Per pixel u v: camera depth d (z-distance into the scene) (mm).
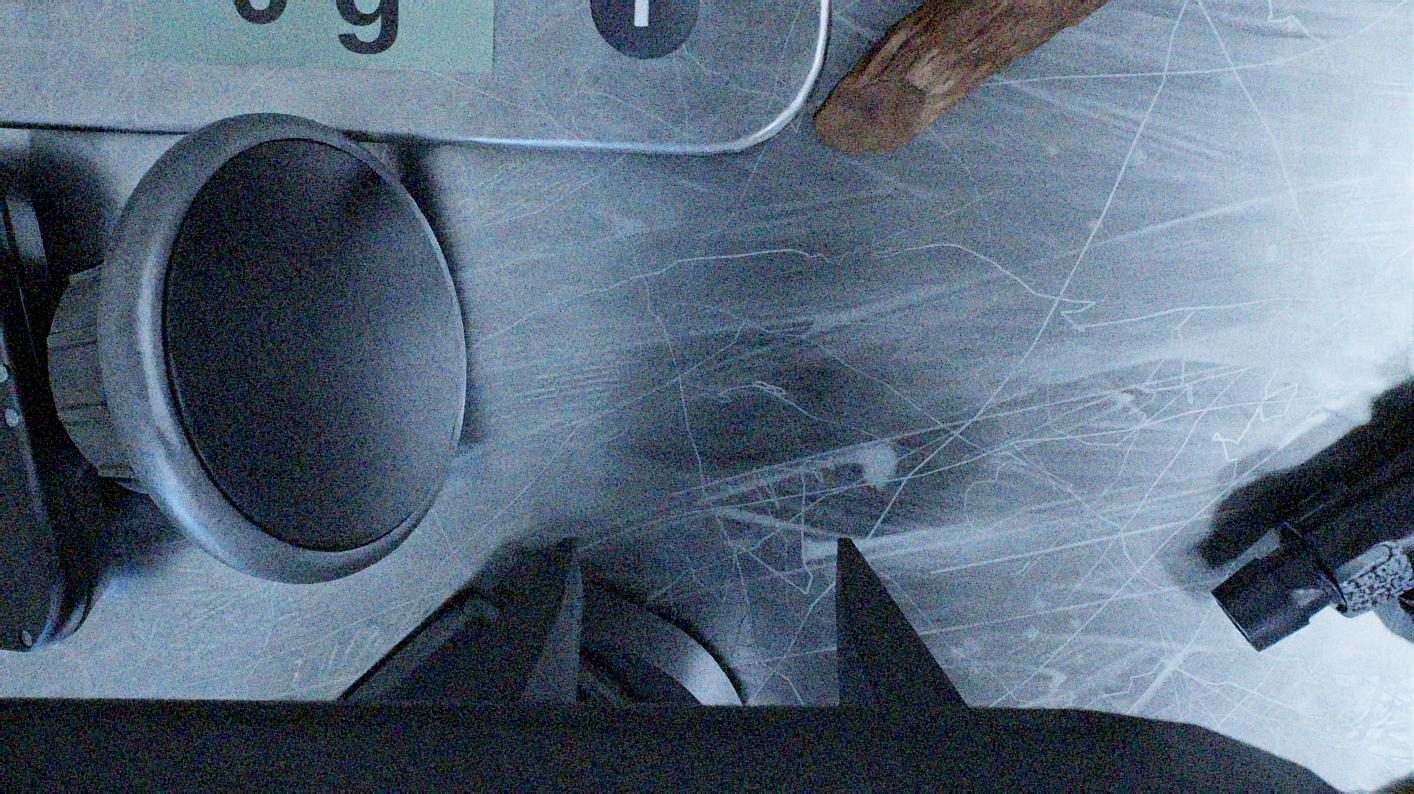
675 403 245
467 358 248
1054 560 242
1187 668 242
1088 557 241
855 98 224
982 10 212
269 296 200
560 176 241
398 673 224
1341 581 214
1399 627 237
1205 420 235
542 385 247
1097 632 243
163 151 248
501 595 225
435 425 232
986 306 236
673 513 248
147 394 182
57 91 230
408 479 224
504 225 243
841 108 227
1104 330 235
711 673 241
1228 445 235
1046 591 243
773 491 245
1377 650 238
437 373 234
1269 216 229
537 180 242
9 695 268
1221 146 228
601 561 251
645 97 220
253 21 224
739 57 217
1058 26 216
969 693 247
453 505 252
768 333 241
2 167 238
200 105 228
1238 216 230
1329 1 223
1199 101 228
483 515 252
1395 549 212
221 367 191
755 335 241
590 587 246
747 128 219
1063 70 229
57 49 229
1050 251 234
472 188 243
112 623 263
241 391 194
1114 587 241
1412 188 226
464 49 221
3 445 232
